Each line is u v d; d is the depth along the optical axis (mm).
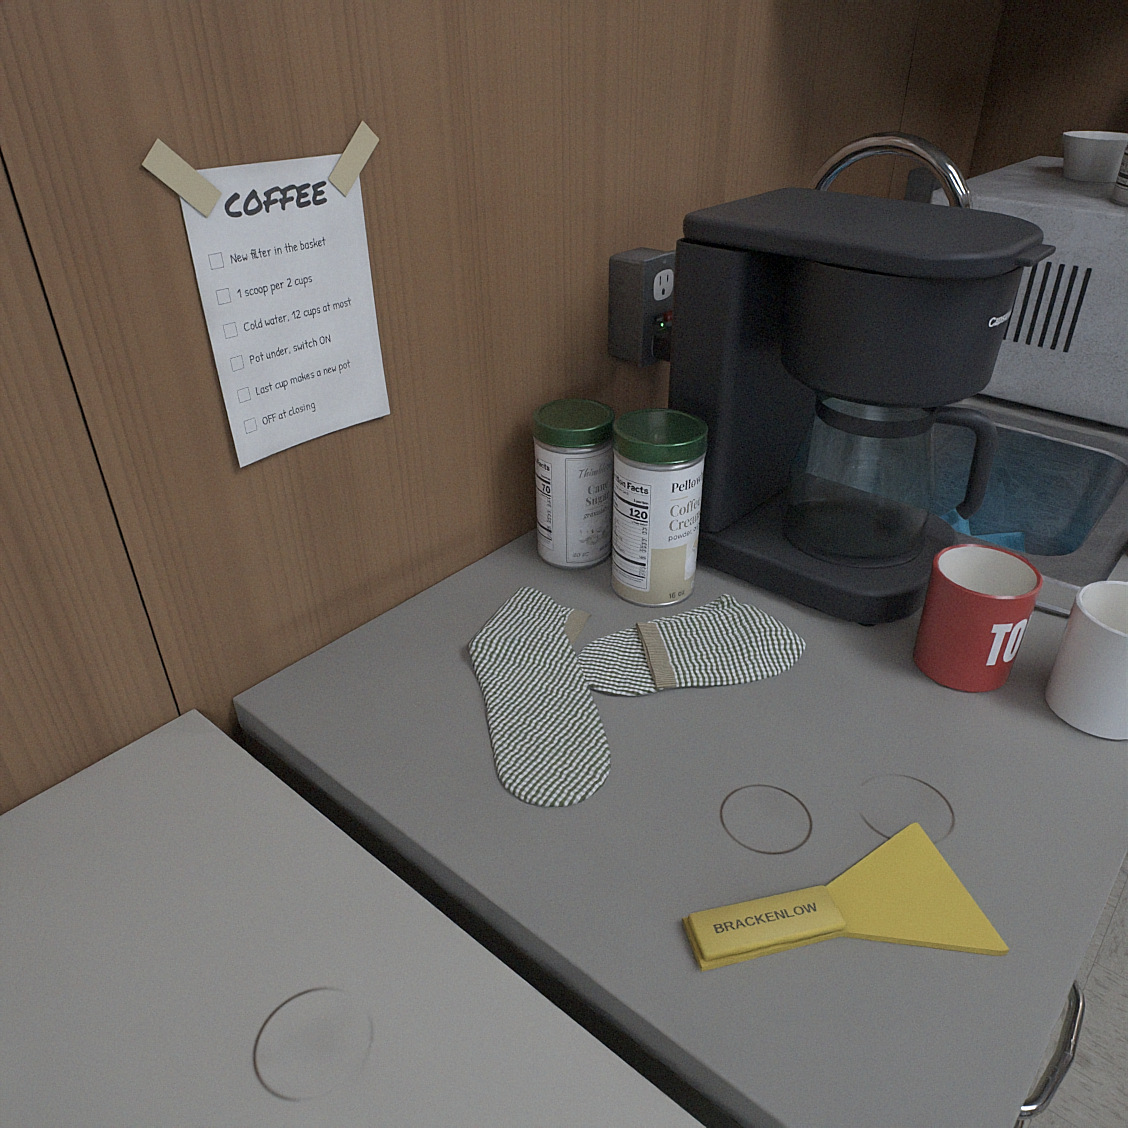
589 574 877
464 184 725
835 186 1212
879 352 681
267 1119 436
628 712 705
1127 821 607
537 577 873
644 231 927
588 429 805
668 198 938
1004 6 1437
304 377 669
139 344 569
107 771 638
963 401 1259
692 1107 498
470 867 578
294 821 598
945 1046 476
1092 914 545
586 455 819
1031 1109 544
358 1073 455
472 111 705
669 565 804
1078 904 551
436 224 717
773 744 674
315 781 674
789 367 753
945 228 686
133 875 560
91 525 586
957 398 703
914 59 1261
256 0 549
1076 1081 1339
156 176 541
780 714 702
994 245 637
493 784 640
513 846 592
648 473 755
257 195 592
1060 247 1107
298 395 671
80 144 503
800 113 1079
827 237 663
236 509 667
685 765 655
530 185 781
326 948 517
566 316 879
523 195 779
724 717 699
